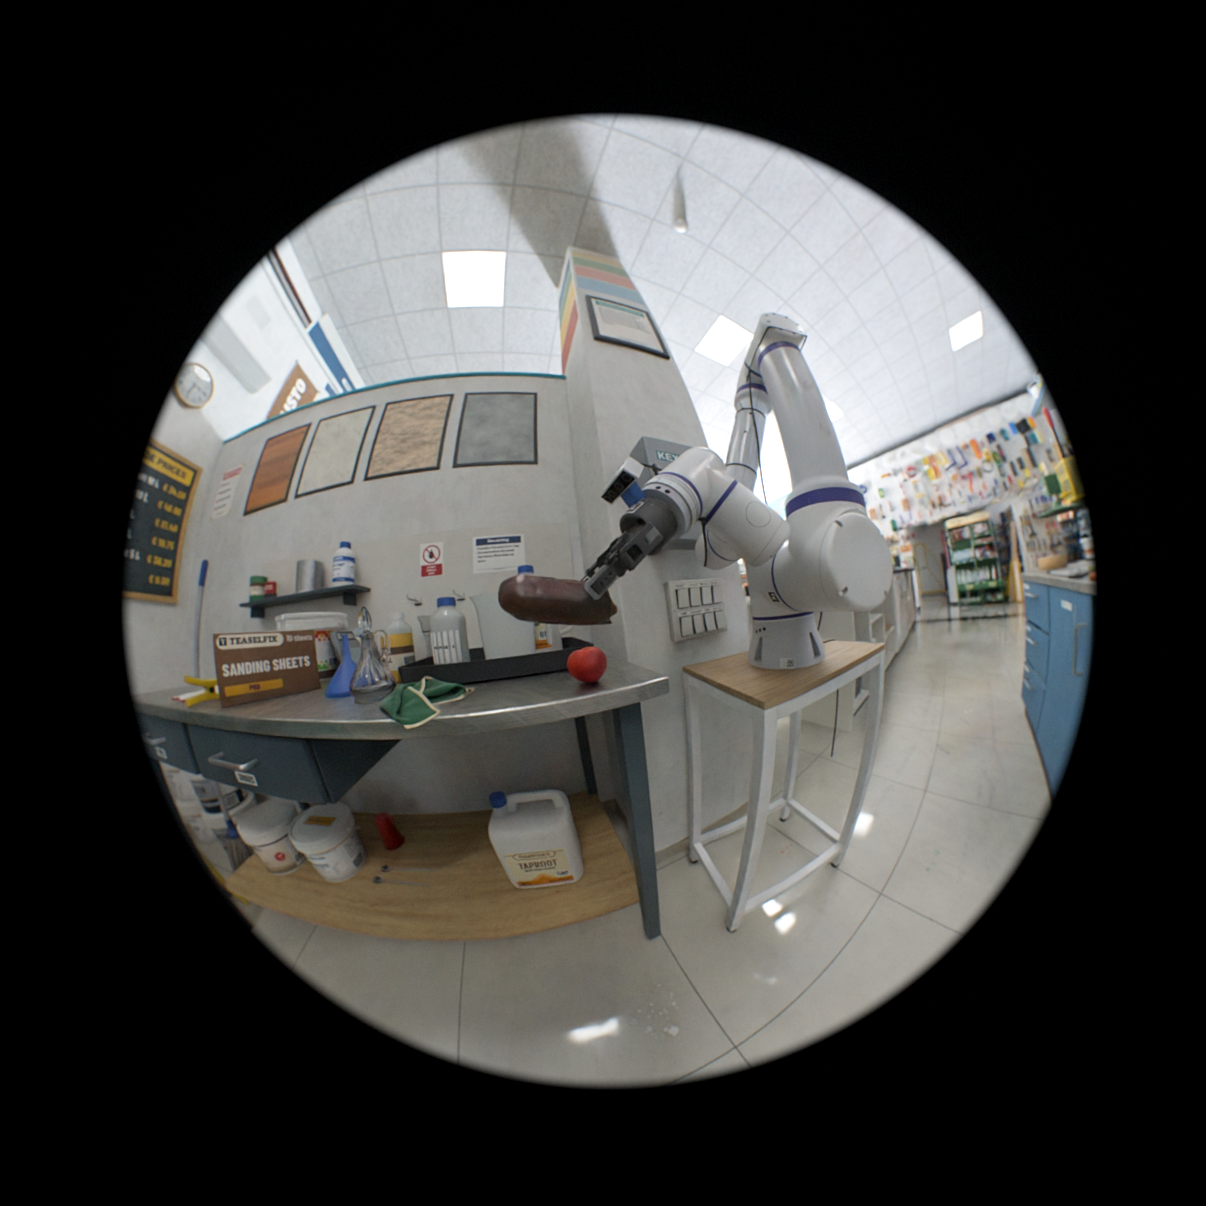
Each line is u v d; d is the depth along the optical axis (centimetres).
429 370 179.0
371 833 45.1
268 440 44.6
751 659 52.3
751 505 31.7
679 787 65.9
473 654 72.4
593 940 31.7
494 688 37.6
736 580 80.4
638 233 73.4
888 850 27.2
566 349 103.3
